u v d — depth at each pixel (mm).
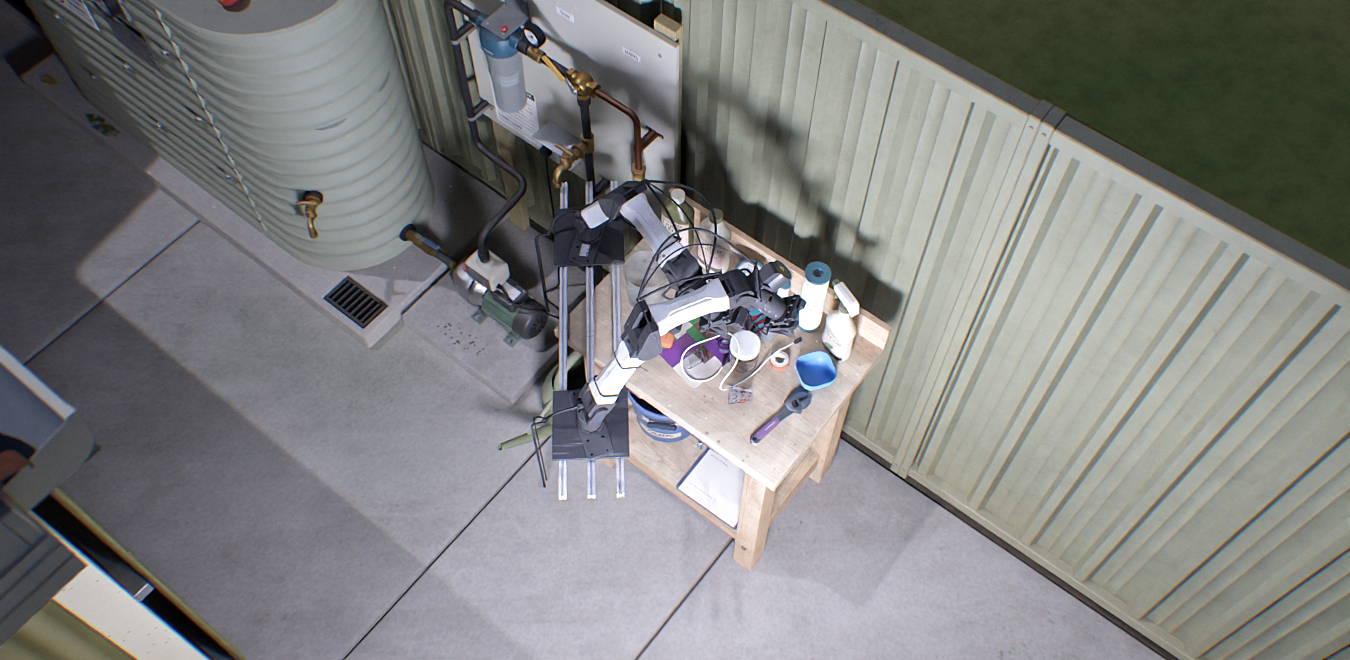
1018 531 3830
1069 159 2515
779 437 3138
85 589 2592
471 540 3884
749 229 3567
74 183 4598
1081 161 2483
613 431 3112
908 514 3946
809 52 2849
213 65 3450
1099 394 3057
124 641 2829
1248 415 2753
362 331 4185
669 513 3939
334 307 4235
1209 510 3103
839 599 3797
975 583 3829
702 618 3762
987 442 3571
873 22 2620
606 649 3709
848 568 3850
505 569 3835
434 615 3757
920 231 3060
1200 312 2587
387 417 4106
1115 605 3710
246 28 3312
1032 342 3084
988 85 2531
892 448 3974
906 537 3905
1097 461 3273
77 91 4728
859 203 3144
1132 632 3765
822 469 3898
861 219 3143
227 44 3356
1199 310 2580
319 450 4040
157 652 2978
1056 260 2804
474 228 4413
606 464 4021
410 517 3921
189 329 4274
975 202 2844
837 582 3826
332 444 4052
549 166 4161
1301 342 2461
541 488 3979
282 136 3687
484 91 3875
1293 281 2389
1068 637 3744
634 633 3735
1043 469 3476
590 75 3279
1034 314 2999
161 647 2980
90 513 3916
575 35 3288
